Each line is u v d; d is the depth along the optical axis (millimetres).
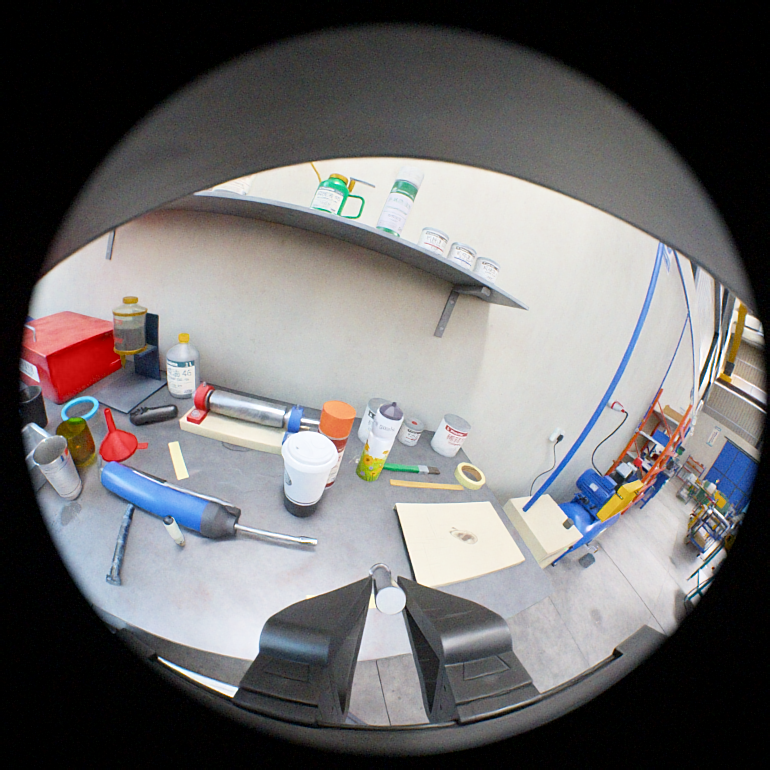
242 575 229
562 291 763
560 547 786
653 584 872
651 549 1387
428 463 692
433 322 726
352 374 751
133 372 458
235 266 516
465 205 562
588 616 745
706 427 5793
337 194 376
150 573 145
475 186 533
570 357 934
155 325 429
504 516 552
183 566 189
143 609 96
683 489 3703
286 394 731
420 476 620
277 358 671
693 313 1199
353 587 76
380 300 661
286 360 681
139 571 135
